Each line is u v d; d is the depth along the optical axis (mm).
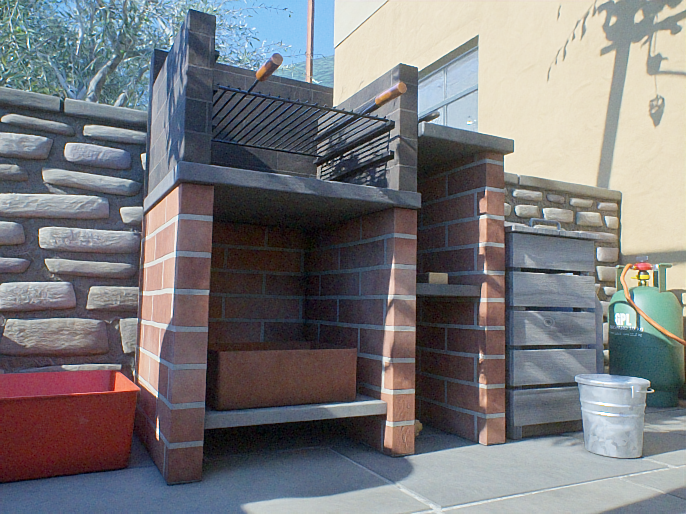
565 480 1220
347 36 5503
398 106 1442
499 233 1567
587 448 1473
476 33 3757
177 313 1151
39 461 1149
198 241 1180
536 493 1130
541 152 3183
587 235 1723
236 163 1759
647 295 2210
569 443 1554
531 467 1312
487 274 1537
